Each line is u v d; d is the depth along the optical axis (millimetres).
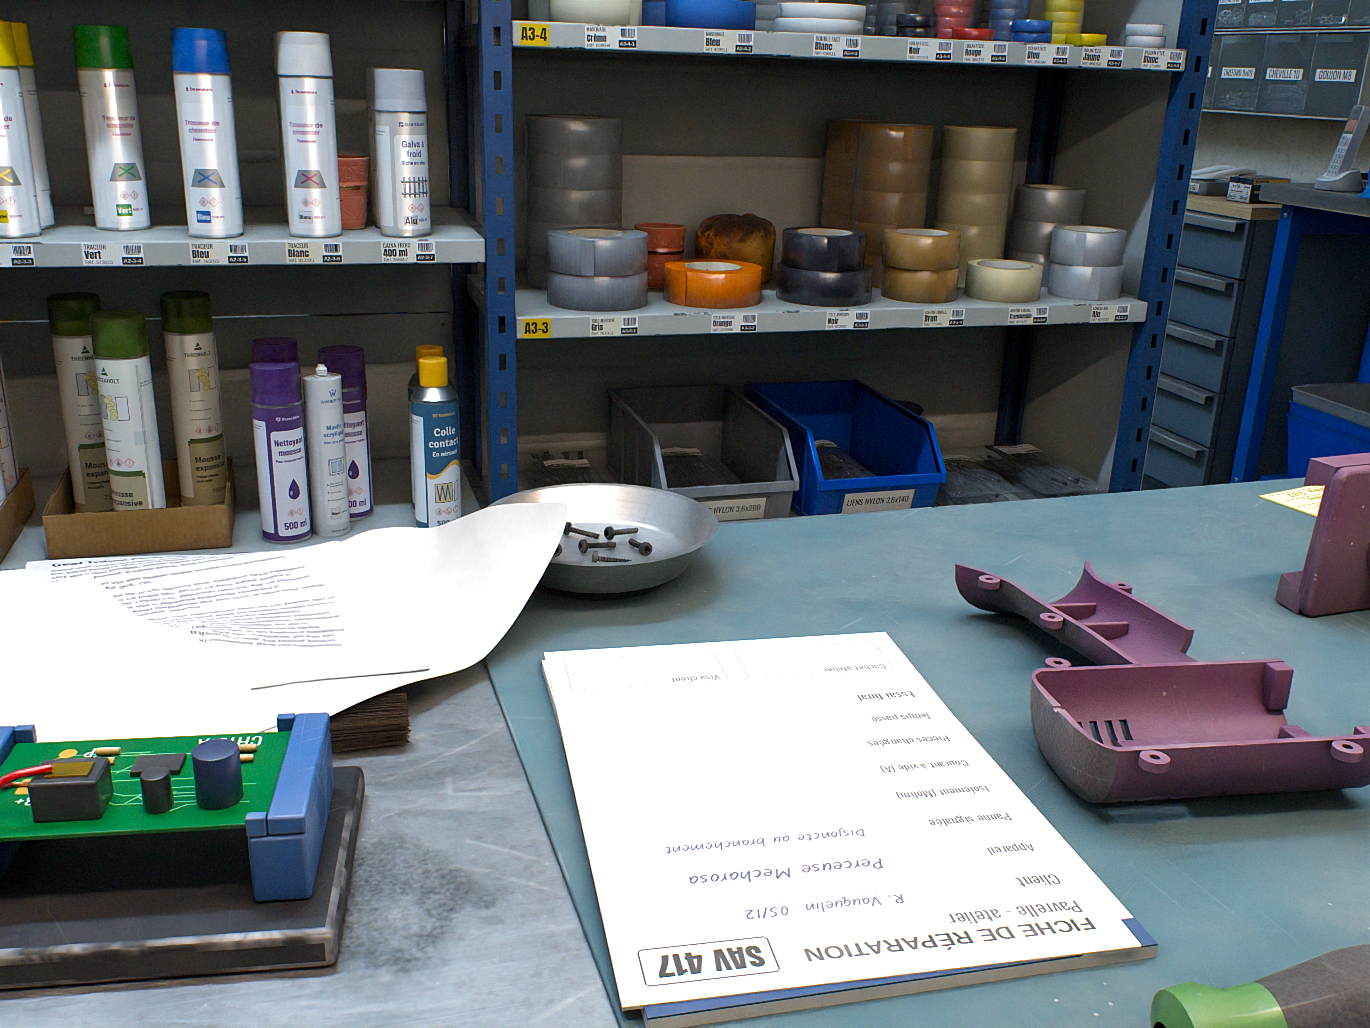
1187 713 476
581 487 656
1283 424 3244
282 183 1689
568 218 1798
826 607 586
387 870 391
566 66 1931
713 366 2164
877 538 674
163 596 577
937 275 1831
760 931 357
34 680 468
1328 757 422
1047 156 2208
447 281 1987
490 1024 331
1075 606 553
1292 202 2862
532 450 2118
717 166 2050
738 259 1912
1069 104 2139
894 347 2251
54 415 1887
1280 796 444
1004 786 434
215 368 1741
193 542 1641
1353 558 586
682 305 1760
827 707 483
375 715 462
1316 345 3191
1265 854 410
